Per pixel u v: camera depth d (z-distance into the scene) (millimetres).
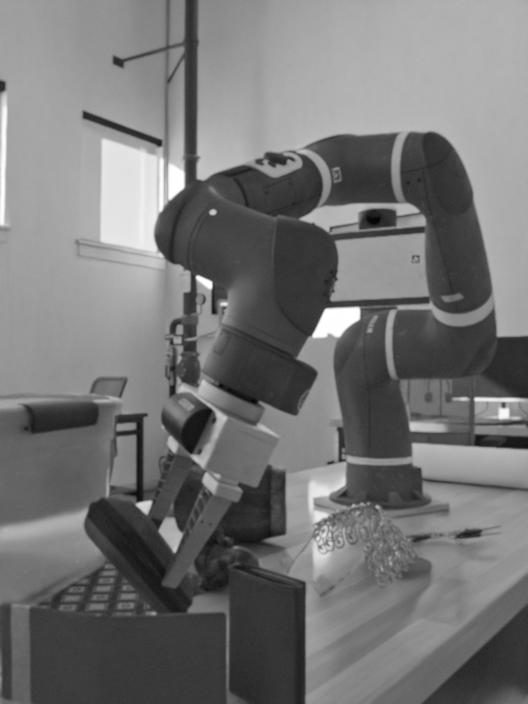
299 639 508
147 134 5983
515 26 4209
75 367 5310
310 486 1621
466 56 4408
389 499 1290
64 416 785
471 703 924
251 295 626
